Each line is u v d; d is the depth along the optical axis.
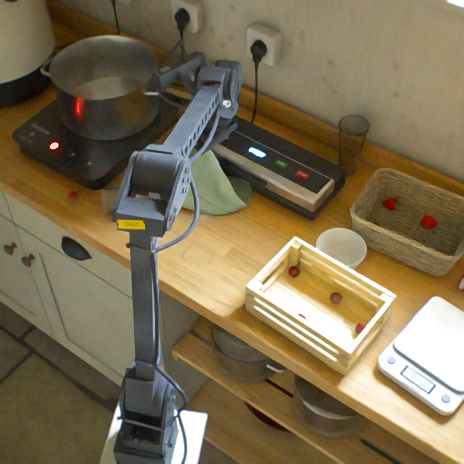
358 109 1.685
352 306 1.458
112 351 2.090
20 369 2.378
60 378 2.355
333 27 1.579
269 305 1.387
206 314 1.488
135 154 1.037
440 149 1.611
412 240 1.476
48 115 1.785
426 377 1.338
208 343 2.092
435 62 1.476
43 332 2.476
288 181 1.614
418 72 1.517
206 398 2.184
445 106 1.529
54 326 2.253
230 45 1.813
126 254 1.565
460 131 1.546
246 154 1.673
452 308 1.433
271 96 1.839
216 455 2.180
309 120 1.781
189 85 1.483
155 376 1.163
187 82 1.483
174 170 1.014
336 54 1.622
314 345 1.375
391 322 1.446
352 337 1.408
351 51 1.591
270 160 1.659
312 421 1.683
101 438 2.215
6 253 2.119
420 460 1.671
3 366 2.385
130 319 1.848
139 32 2.002
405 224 1.614
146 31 1.981
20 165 1.754
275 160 1.659
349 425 1.668
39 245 1.892
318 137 1.800
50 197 1.681
